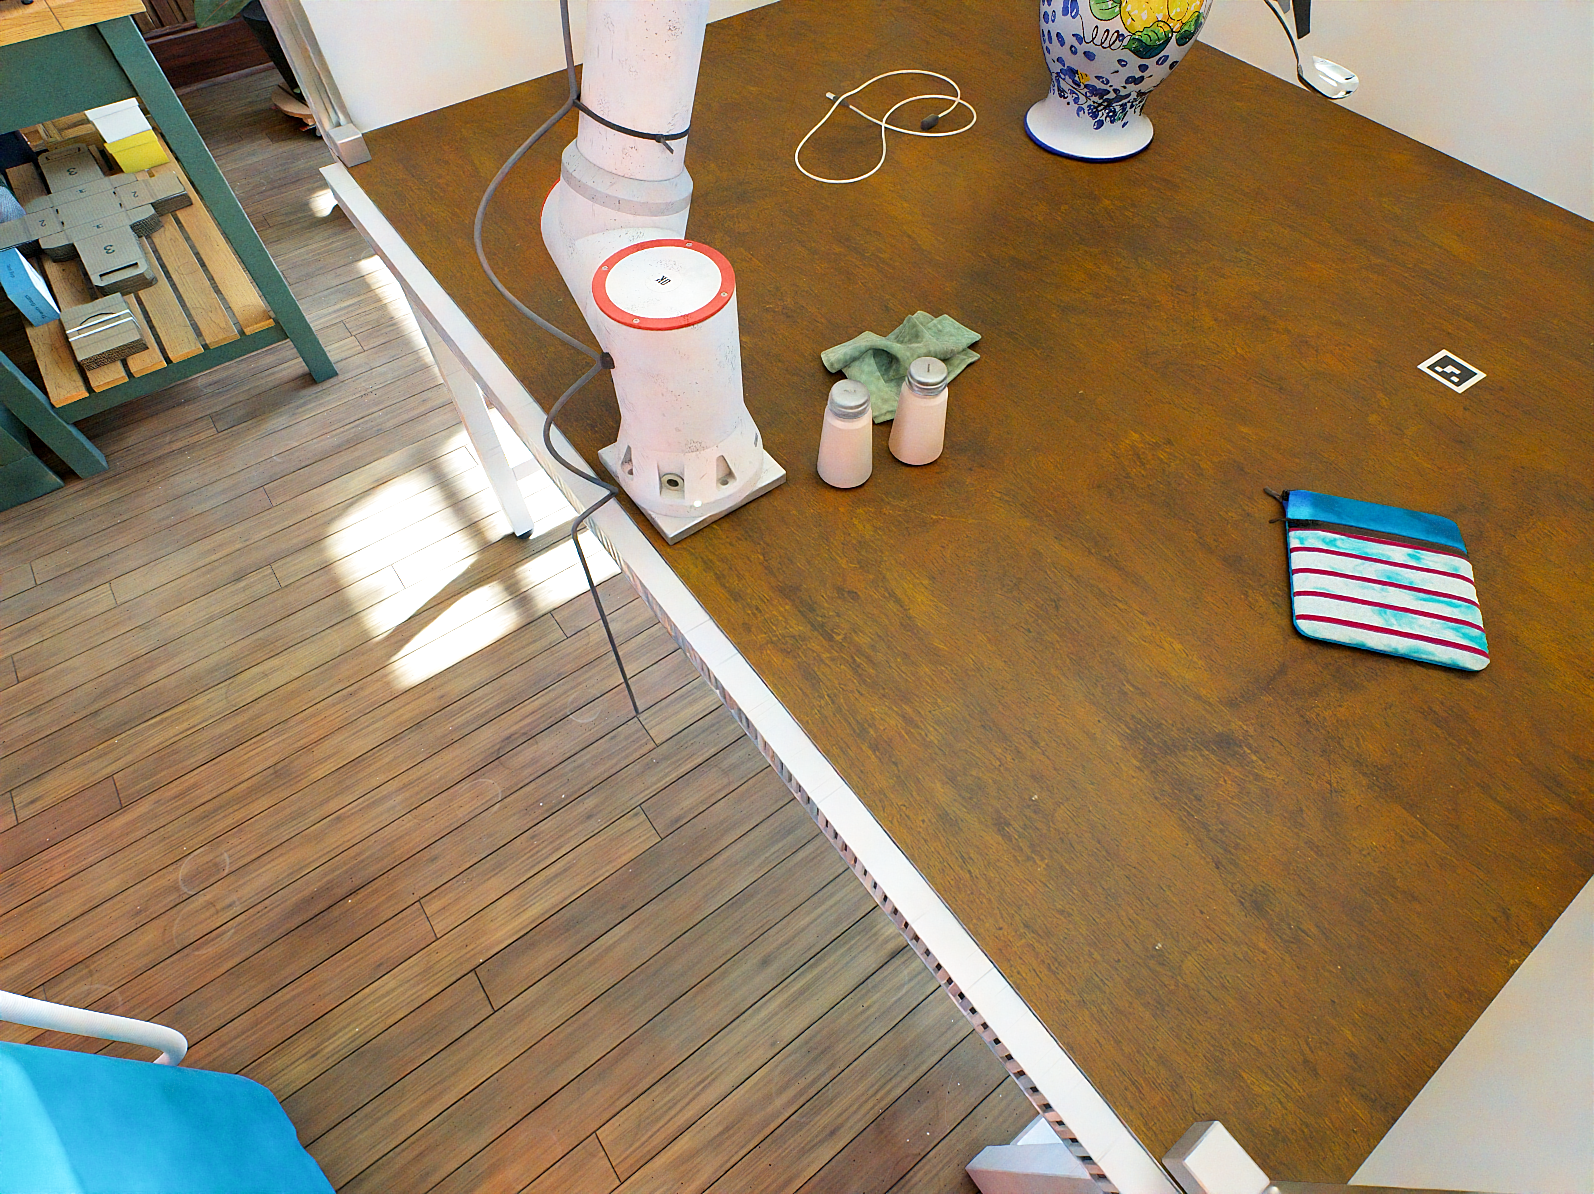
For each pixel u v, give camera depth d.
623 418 0.770
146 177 2.413
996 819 0.665
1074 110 1.179
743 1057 1.363
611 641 0.992
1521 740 0.705
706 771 1.636
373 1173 1.274
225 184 1.812
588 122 0.685
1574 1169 0.392
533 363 0.961
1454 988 0.598
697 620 0.772
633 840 1.559
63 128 2.741
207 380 2.245
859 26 1.439
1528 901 0.632
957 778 0.684
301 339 2.133
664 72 0.649
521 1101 1.327
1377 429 0.907
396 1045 1.370
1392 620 0.747
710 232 1.104
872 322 1.003
